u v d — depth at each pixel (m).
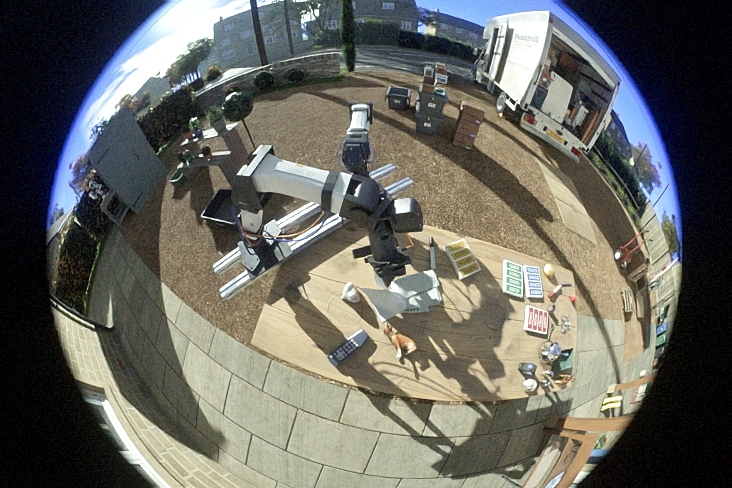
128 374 0.627
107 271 1.383
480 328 0.585
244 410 0.945
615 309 1.039
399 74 4.617
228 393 0.996
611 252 1.521
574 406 0.641
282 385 1.086
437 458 0.770
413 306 0.620
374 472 0.737
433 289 0.651
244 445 0.767
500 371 0.499
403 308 0.596
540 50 0.881
